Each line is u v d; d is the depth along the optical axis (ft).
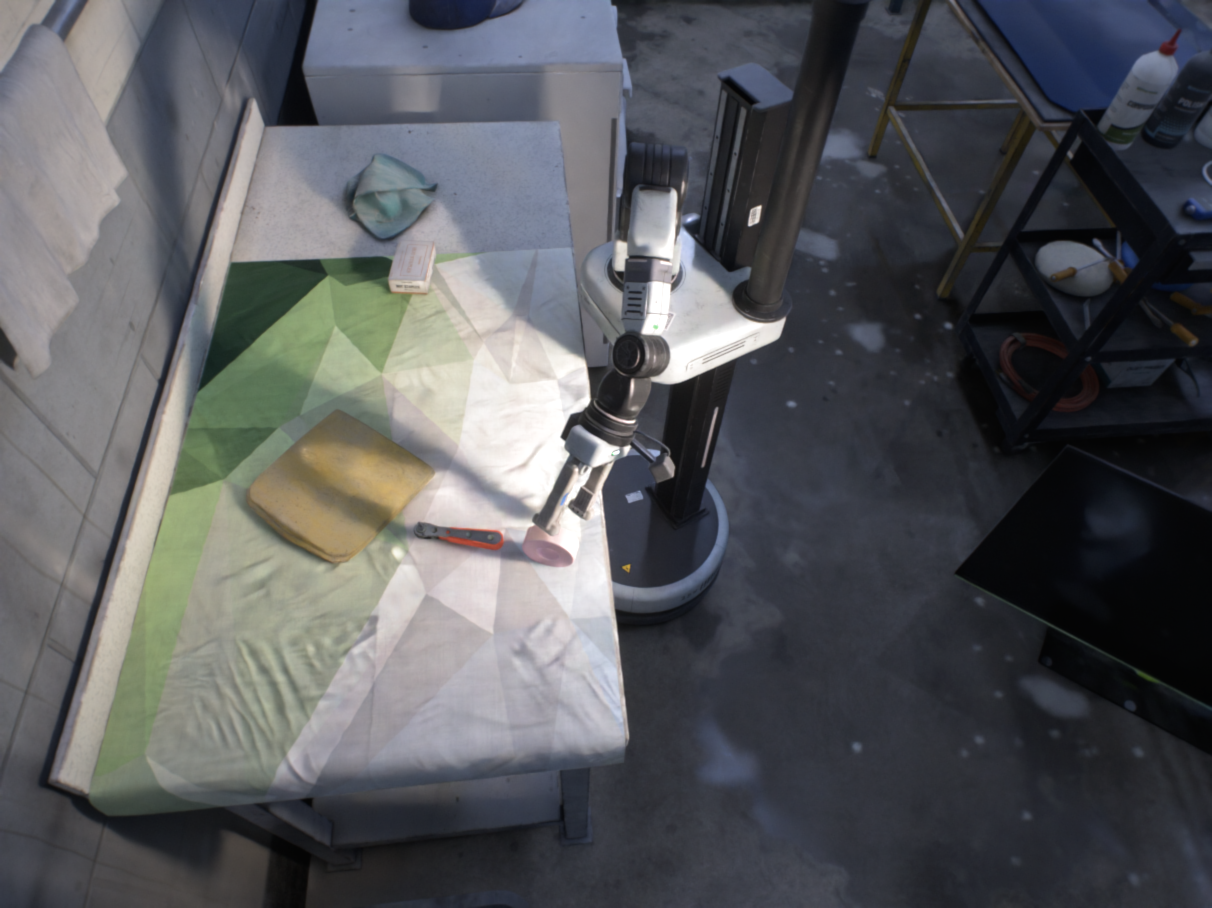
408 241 4.324
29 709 2.560
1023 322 7.795
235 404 3.746
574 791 4.143
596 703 2.995
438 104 5.383
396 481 3.479
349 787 2.906
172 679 2.974
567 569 3.318
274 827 4.062
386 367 3.921
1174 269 5.322
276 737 2.870
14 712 2.489
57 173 2.353
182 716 2.899
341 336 4.029
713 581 6.236
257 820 3.888
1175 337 6.317
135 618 3.106
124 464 3.236
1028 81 6.749
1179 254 5.247
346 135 5.043
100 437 3.073
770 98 3.313
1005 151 10.346
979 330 7.702
